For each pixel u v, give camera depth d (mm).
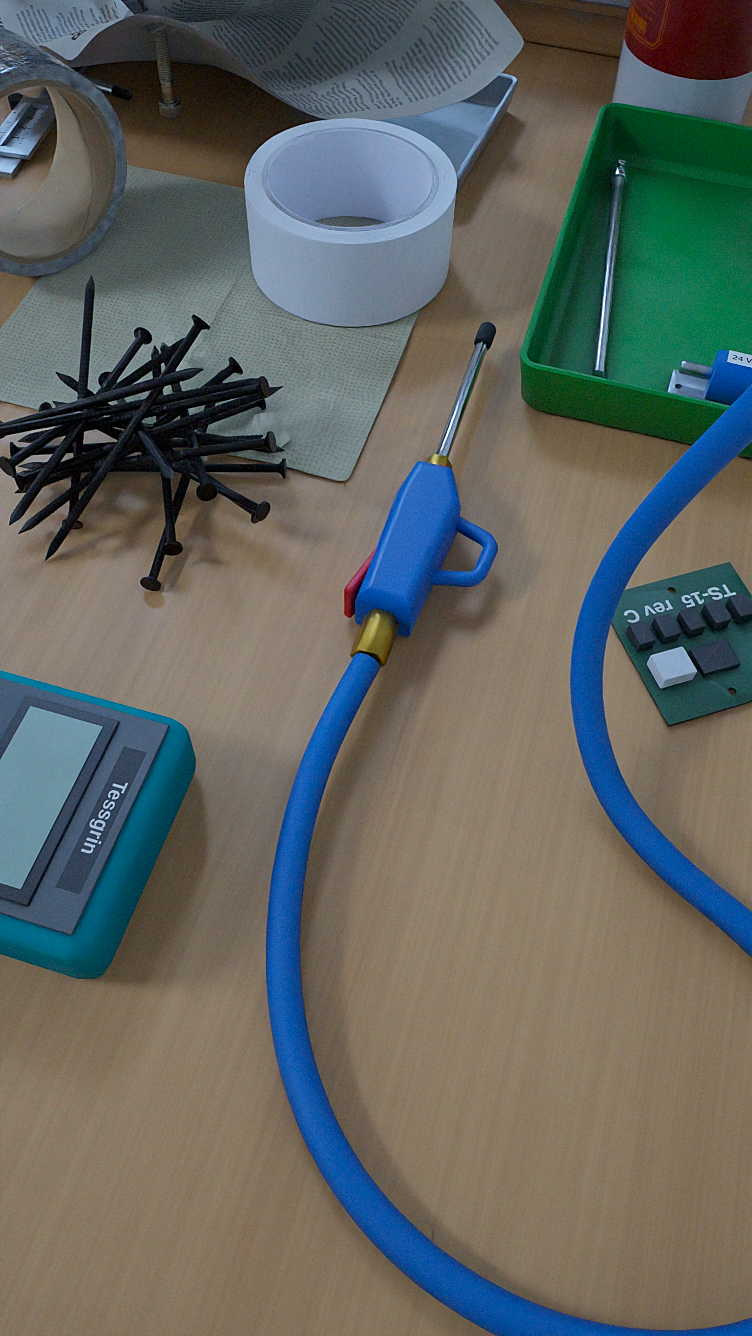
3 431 405
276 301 495
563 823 357
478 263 521
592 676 342
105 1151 298
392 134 497
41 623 397
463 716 379
